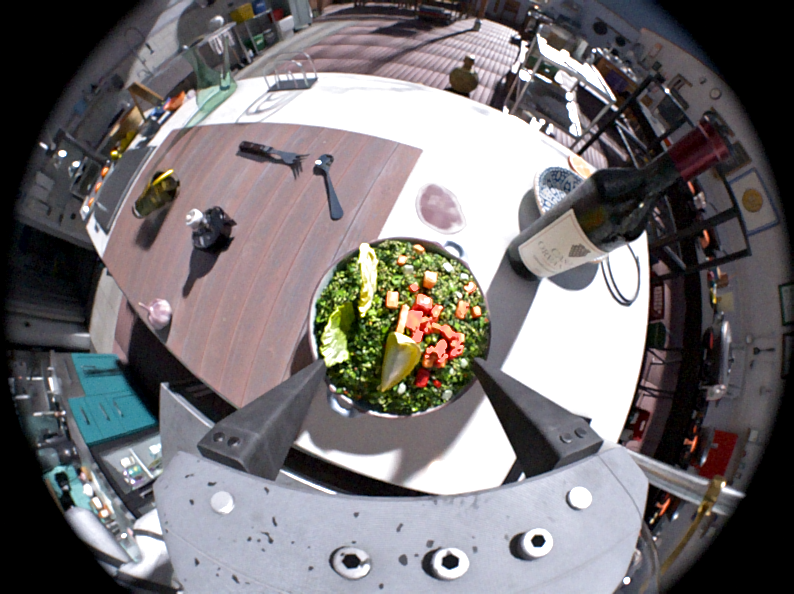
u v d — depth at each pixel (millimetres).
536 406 66
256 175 302
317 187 299
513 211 306
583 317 285
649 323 1250
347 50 1675
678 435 417
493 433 257
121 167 308
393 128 325
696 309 552
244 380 254
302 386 90
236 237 284
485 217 302
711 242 530
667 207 470
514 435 67
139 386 988
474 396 265
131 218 288
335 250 284
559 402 265
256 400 72
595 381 270
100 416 404
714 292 532
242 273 276
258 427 56
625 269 303
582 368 273
